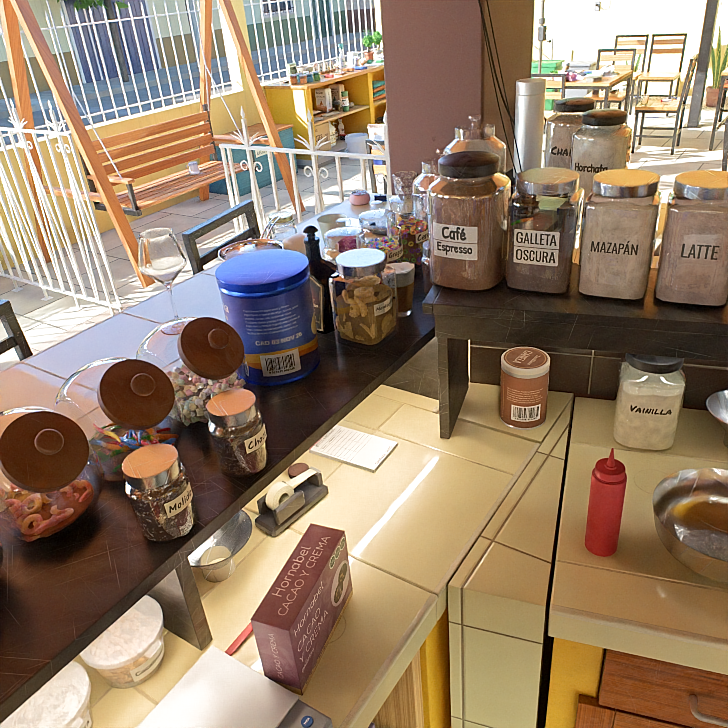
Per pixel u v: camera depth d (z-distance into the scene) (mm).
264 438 1026
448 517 1217
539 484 1274
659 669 1039
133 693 960
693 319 1127
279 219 1944
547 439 1392
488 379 1590
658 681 1053
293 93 6897
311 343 1270
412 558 1139
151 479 865
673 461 1301
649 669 1046
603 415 1449
